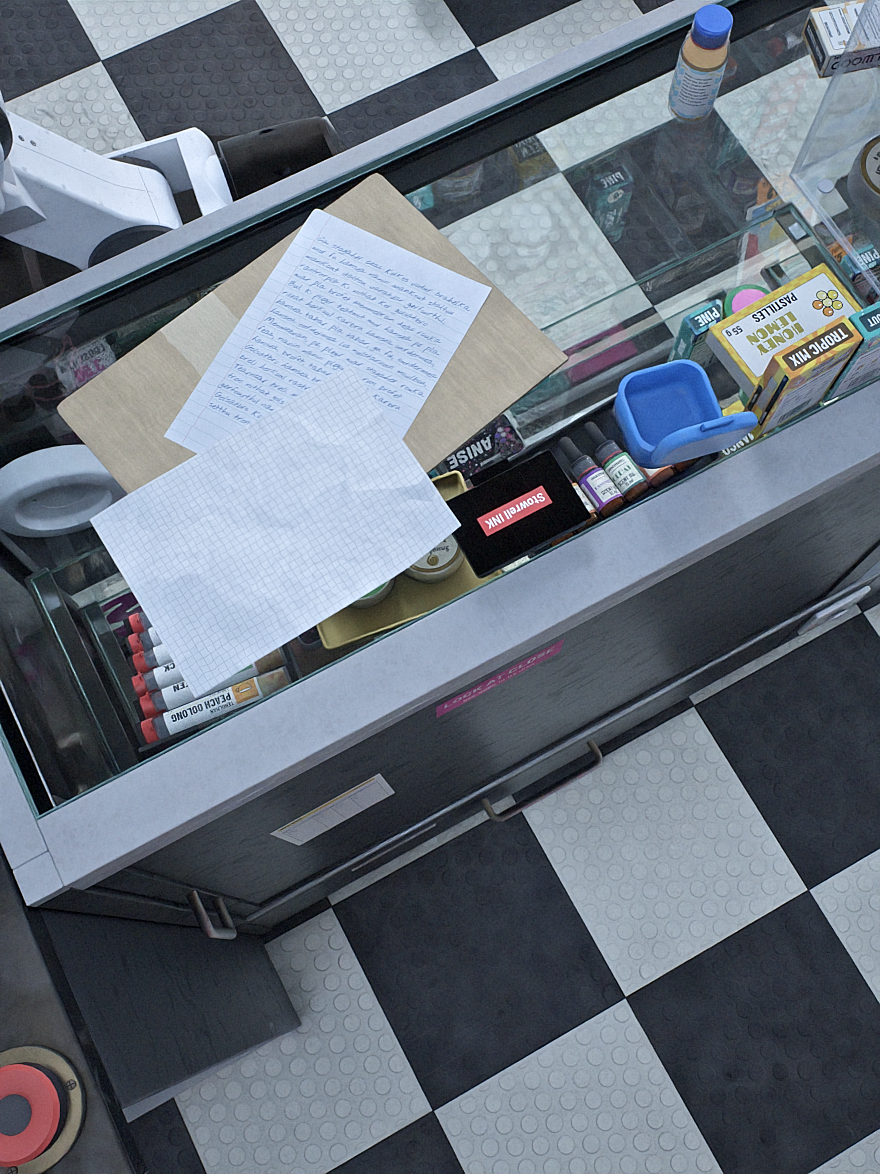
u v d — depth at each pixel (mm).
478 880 1642
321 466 798
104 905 842
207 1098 1560
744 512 790
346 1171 1532
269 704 754
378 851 1435
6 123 1311
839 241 848
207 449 802
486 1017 1587
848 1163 1528
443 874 1645
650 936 1617
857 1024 1579
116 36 2093
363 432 805
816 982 1596
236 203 869
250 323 833
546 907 1630
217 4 2112
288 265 847
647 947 1612
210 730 749
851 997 1590
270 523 786
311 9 2107
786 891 1633
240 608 768
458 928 1623
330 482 794
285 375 819
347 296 838
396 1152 1538
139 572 780
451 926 1624
